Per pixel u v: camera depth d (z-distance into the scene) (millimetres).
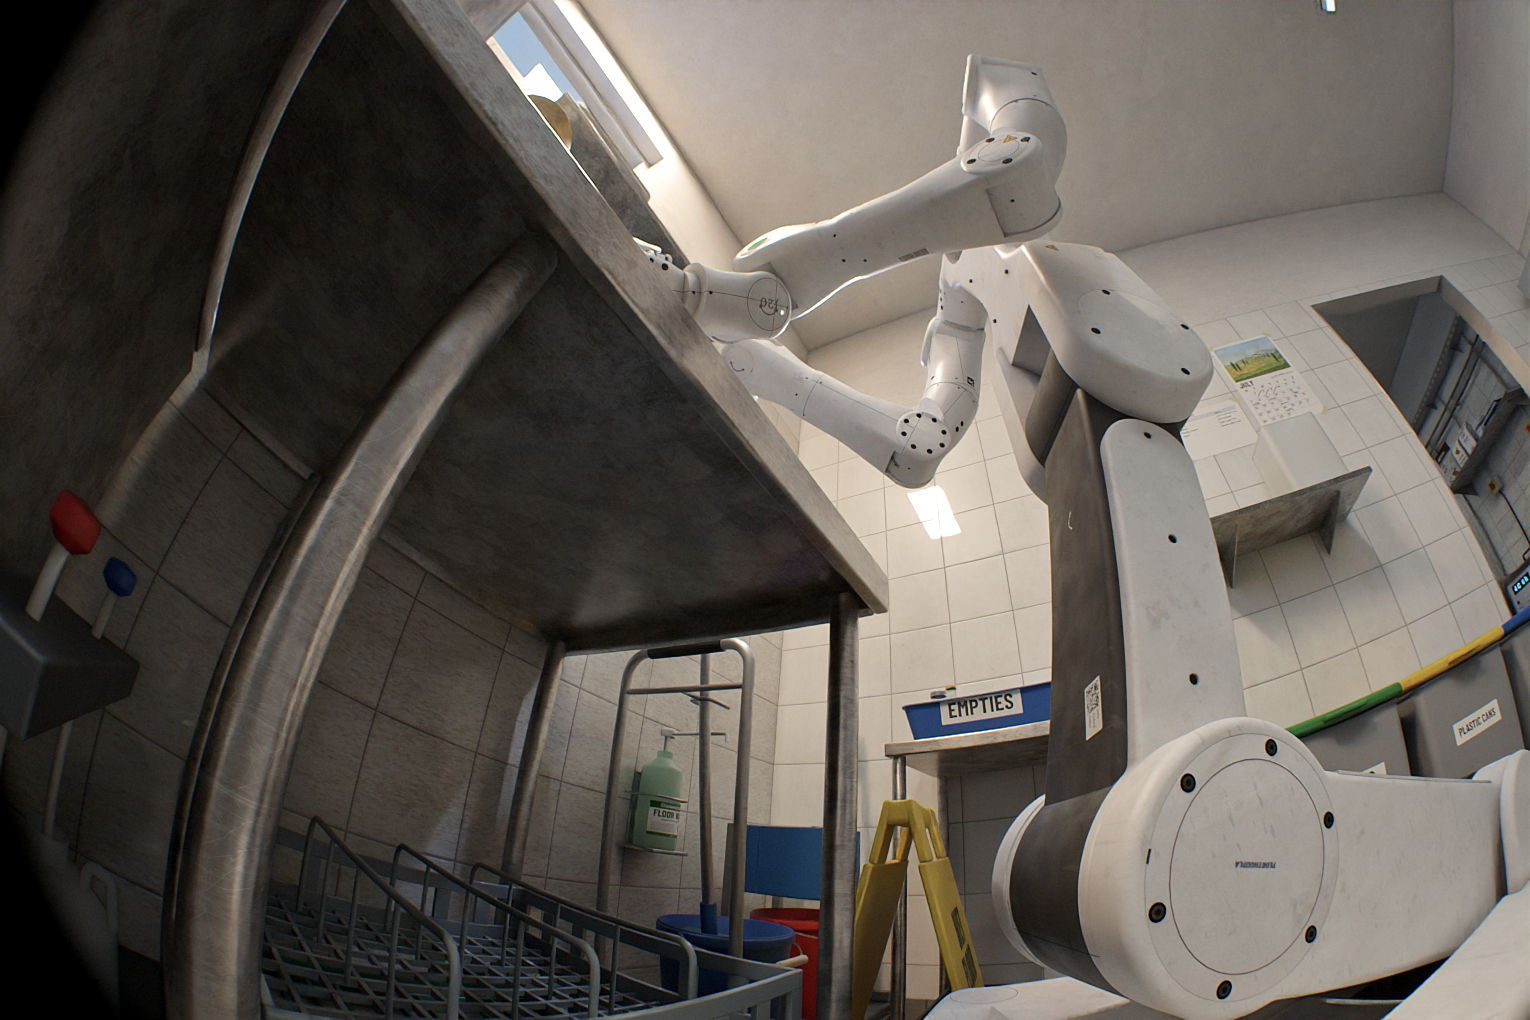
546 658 847
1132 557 291
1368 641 853
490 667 775
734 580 680
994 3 1365
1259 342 1525
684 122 1823
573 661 959
